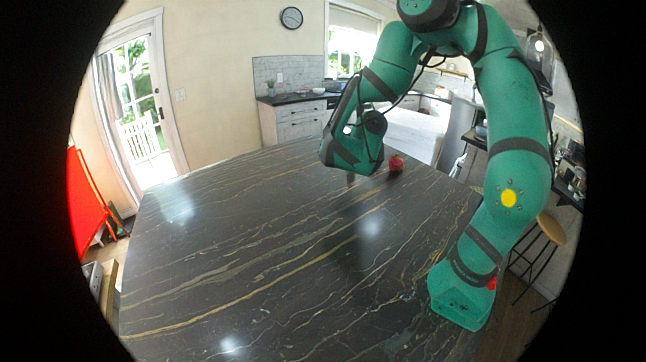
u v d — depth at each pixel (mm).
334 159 477
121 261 872
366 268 428
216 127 1801
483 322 235
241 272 403
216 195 665
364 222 568
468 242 265
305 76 2186
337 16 2051
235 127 1948
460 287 270
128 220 1307
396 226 548
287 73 2026
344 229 544
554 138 1283
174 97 1350
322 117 1929
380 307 337
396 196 678
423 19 198
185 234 479
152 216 519
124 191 1235
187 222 525
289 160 918
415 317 303
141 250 379
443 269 331
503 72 148
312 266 435
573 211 410
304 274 415
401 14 222
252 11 1405
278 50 1821
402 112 1499
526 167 119
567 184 442
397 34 289
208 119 1702
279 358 239
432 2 169
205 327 261
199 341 228
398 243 491
